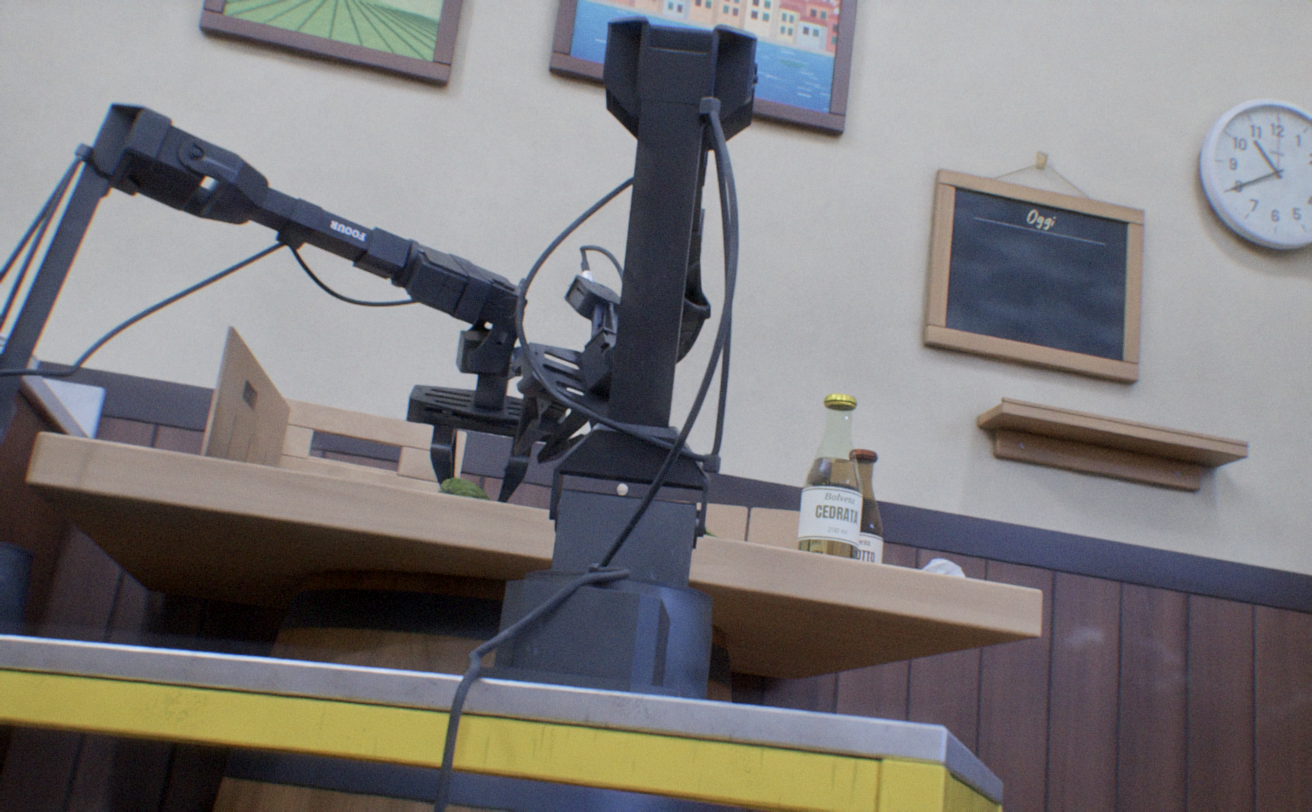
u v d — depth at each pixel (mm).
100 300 1944
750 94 911
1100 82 2392
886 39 2320
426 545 1225
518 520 1231
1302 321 2367
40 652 739
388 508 1208
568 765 649
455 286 1259
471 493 1319
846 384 2160
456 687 673
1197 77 2437
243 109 2051
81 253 1953
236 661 708
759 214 2195
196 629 1872
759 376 2132
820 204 2223
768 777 623
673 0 2235
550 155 2141
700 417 2095
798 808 617
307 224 1221
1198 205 2376
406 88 2114
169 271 1973
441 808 630
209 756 1841
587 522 907
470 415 1371
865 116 2277
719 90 909
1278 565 2250
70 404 1879
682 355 1180
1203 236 2364
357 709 685
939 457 2166
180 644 1864
